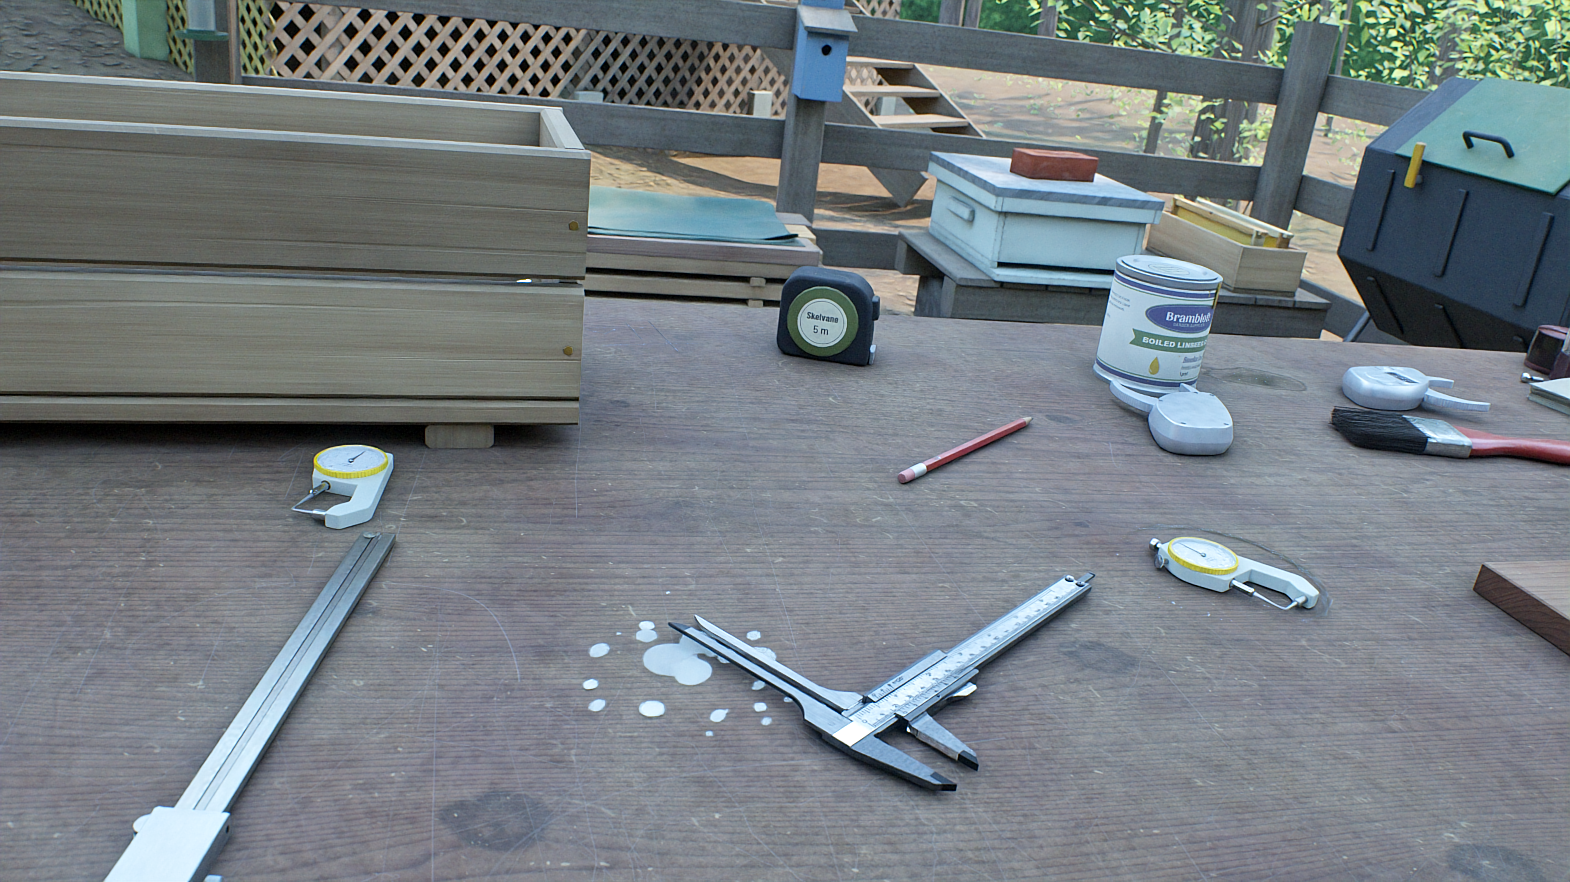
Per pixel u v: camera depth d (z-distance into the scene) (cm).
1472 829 44.6
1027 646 54.3
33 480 58.5
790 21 328.9
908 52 338.8
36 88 71.3
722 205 310.0
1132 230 293.8
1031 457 77.5
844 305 90.0
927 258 308.8
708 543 60.6
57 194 57.0
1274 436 87.4
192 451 63.9
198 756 40.6
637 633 51.7
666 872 38.1
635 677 48.4
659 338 93.2
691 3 321.8
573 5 316.0
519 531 59.5
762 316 102.6
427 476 64.4
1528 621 61.6
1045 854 40.9
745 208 310.8
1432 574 66.9
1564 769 49.1
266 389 63.6
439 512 60.5
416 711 44.5
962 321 108.7
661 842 39.4
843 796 42.7
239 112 75.1
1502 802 46.4
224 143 58.2
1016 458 77.0
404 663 47.4
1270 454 83.5
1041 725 48.4
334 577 52.1
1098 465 77.5
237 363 62.7
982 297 290.0
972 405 86.2
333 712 43.9
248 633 48.1
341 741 42.3
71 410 61.2
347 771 40.8
